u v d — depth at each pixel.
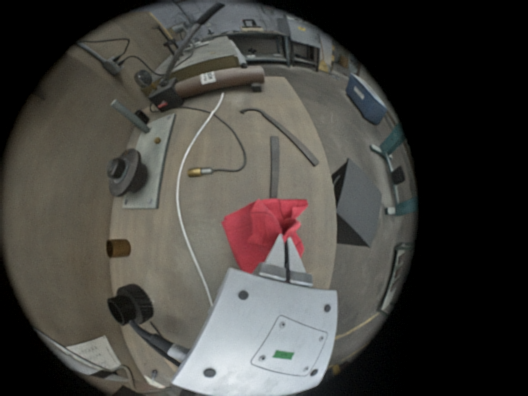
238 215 0.253
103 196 0.383
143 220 0.349
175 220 0.311
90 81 0.177
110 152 0.391
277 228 0.130
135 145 0.440
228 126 0.301
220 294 0.064
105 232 0.389
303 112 0.236
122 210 0.395
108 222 0.405
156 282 0.303
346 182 0.382
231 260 0.251
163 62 0.528
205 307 0.249
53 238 0.185
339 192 0.421
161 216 0.328
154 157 0.357
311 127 0.226
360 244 0.350
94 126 0.293
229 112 0.315
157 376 0.225
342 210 0.381
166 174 0.347
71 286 0.207
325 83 0.861
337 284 0.664
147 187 0.343
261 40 0.885
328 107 0.881
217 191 0.287
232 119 0.307
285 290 0.062
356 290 0.510
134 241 0.351
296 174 0.231
